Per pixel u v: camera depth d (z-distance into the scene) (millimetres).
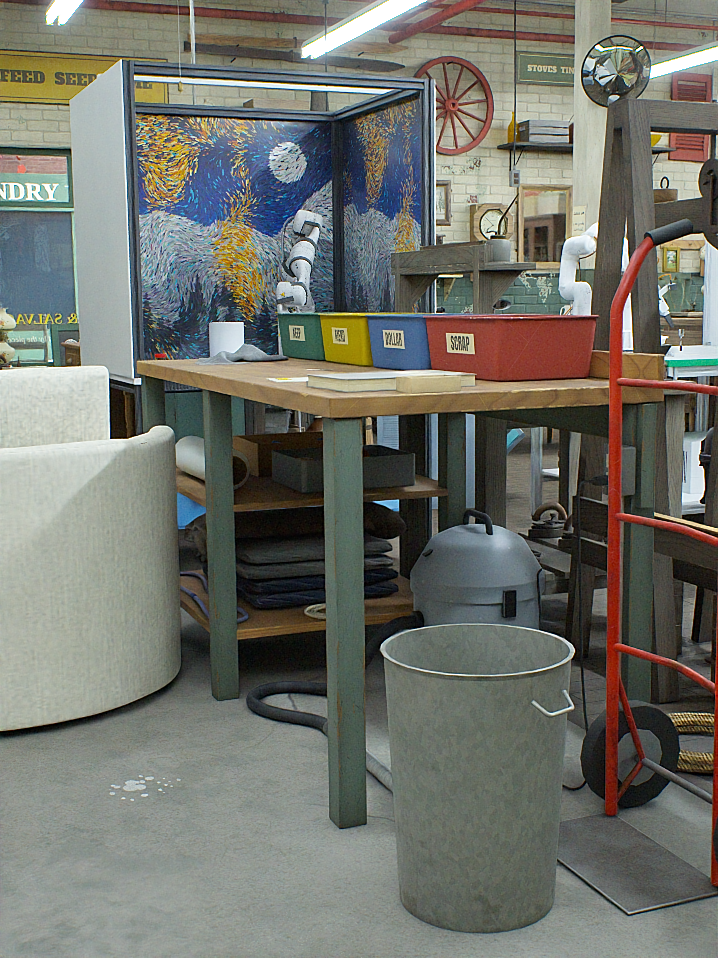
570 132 10482
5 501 2983
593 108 8597
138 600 3250
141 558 3250
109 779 2811
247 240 5526
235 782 2785
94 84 4700
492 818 2071
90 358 5116
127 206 4373
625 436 2694
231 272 5516
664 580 3287
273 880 2313
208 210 5441
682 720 3052
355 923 2151
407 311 4166
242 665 3675
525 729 2056
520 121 10526
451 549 3182
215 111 5368
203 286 5476
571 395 2590
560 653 2227
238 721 3187
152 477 3280
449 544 3195
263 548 3588
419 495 3491
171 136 5339
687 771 2799
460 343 2895
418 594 3224
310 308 5246
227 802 2675
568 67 10609
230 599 3324
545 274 10795
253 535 3654
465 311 10560
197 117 5372
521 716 2048
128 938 2109
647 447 2664
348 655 2488
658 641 3282
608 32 8565
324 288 5693
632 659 2744
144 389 3918
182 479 3767
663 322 6501
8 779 2818
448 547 3190
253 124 5470
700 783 2745
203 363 3710
